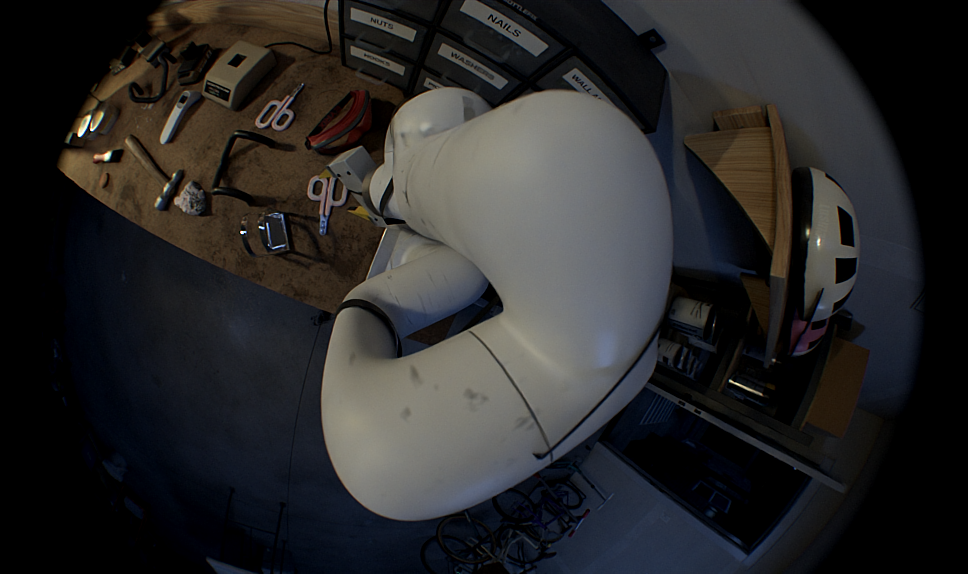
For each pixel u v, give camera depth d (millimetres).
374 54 241
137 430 622
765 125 166
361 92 351
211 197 318
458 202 74
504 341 98
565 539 2266
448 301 268
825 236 121
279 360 1201
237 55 196
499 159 58
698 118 265
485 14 147
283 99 327
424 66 258
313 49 306
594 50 165
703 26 105
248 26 188
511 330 101
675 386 2239
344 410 85
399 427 77
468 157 65
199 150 270
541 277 68
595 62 169
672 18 123
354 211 415
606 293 65
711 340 919
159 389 793
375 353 136
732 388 631
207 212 322
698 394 1976
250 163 341
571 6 141
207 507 962
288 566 1192
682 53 170
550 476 2554
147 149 179
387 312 239
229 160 316
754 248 459
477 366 90
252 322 1096
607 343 74
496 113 61
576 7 143
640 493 1953
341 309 198
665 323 992
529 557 2440
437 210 94
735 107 192
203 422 989
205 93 207
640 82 197
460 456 74
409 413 80
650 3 118
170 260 776
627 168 52
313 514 1467
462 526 2234
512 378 86
